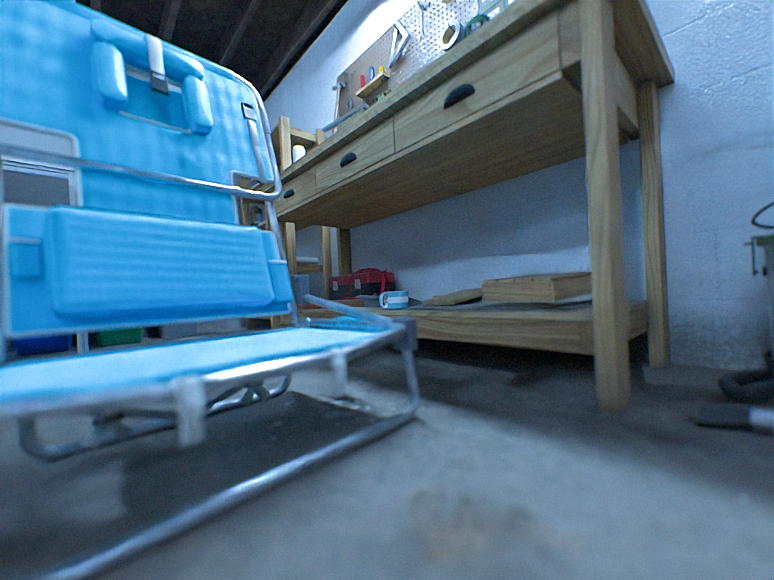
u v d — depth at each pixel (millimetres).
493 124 893
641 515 375
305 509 414
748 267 905
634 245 1094
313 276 2706
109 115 753
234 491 425
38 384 371
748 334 910
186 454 579
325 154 1389
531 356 1237
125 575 327
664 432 574
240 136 985
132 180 748
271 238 960
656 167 974
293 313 921
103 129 735
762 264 885
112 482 500
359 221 2015
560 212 1262
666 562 311
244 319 3116
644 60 892
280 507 421
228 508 414
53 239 582
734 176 918
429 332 1067
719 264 947
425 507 414
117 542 342
